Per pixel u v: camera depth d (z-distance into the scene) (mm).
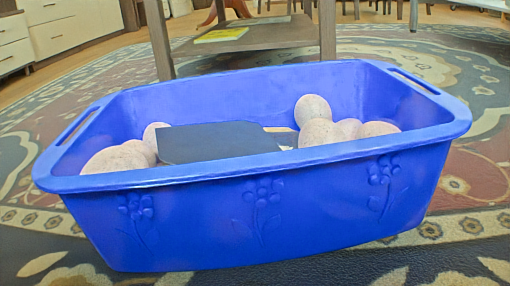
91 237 278
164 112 476
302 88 483
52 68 1952
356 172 260
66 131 332
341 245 311
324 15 748
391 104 398
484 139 495
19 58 1716
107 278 316
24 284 302
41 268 327
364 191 274
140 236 277
